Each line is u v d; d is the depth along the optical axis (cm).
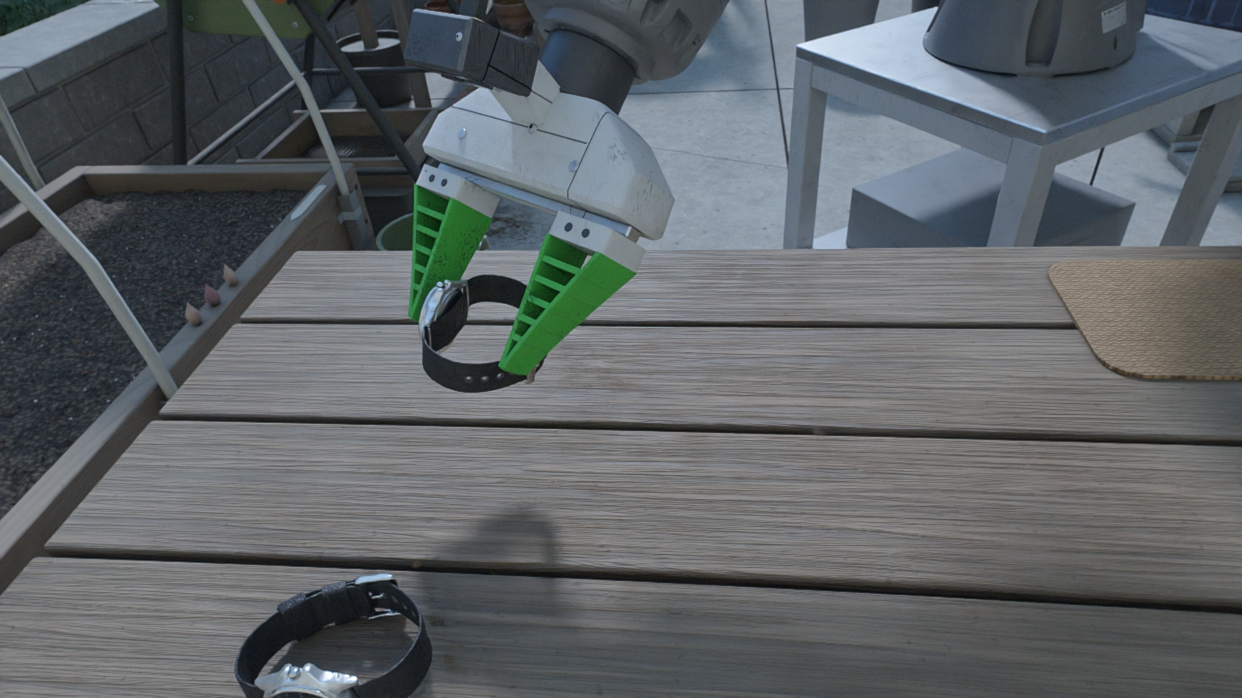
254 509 43.9
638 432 46.7
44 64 152.8
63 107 157.2
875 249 61.3
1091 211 108.4
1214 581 36.5
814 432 46.2
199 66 197.8
